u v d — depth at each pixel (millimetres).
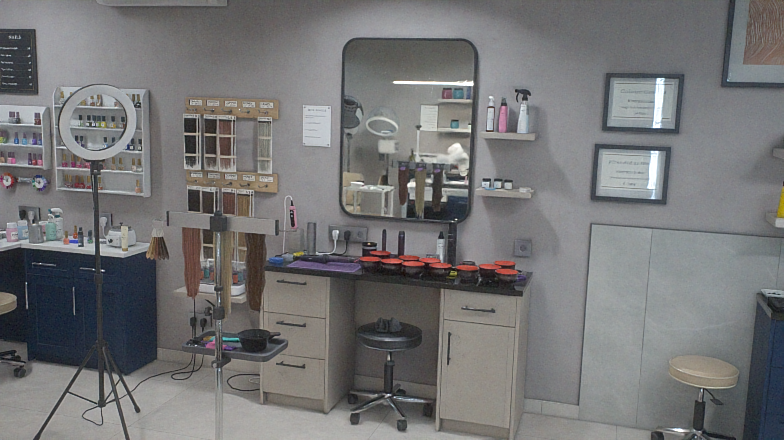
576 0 3864
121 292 4498
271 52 4370
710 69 3734
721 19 3690
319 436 3848
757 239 3773
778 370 3476
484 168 4116
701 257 3859
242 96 4460
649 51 3801
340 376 4266
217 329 2906
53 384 4424
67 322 4639
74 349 4653
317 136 4357
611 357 4057
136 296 4602
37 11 4772
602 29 3848
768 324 3504
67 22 4722
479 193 3991
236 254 4618
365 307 4385
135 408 4048
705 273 3864
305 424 3984
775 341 3462
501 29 3988
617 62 3850
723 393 3922
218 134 4445
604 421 4116
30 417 3973
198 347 2990
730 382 3603
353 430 3930
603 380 4086
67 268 4583
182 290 4271
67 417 3985
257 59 4401
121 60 4653
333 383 4162
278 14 4326
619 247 3965
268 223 2818
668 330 3954
